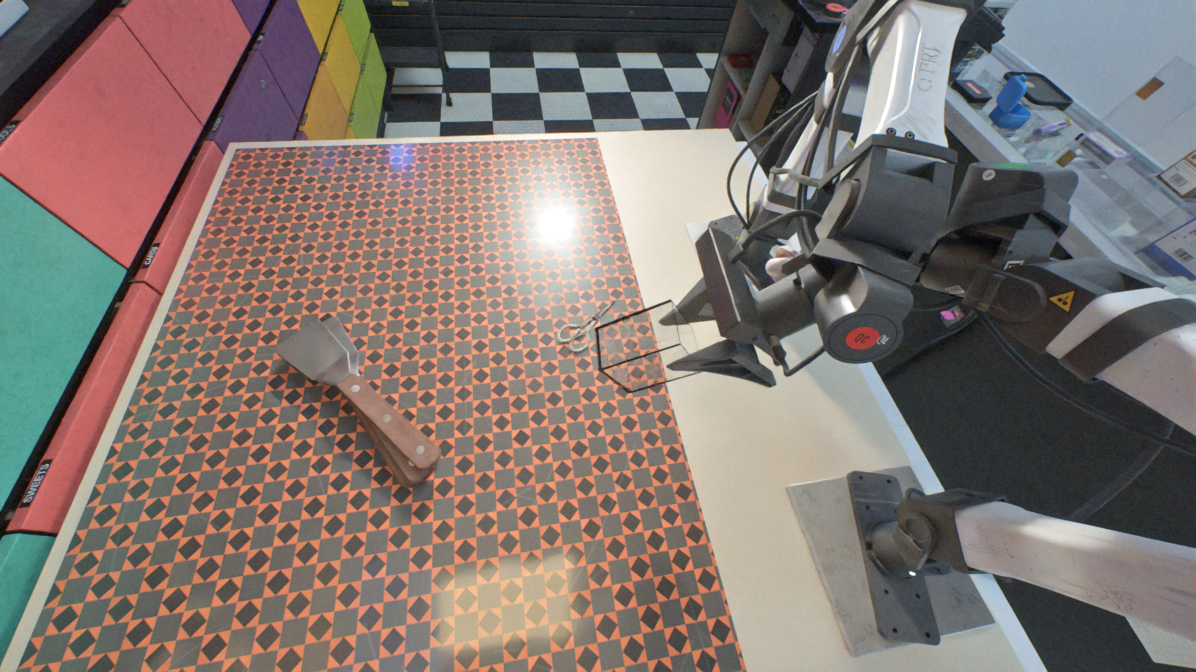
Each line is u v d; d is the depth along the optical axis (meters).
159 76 0.781
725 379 0.675
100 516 0.511
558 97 2.625
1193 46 1.057
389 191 0.838
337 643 0.465
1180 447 0.324
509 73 2.727
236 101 0.994
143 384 0.599
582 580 0.514
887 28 0.393
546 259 0.777
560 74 2.768
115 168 0.679
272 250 0.740
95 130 0.652
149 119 0.751
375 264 0.741
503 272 0.753
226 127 0.951
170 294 0.680
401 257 0.754
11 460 0.511
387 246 0.765
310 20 1.417
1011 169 0.345
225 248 0.735
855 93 0.487
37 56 0.578
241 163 0.848
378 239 0.772
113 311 0.714
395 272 0.735
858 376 0.697
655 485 0.580
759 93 1.713
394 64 2.250
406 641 0.470
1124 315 0.284
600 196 0.878
